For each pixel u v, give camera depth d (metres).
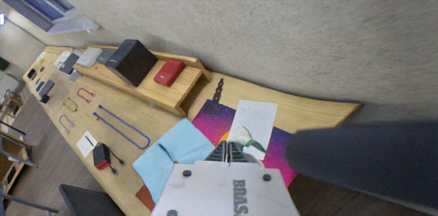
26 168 3.526
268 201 0.100
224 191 0.118
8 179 3.398
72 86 1.671
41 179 2.999
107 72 1.208
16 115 5.512
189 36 0.707
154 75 0.920
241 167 0.146
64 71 1.925
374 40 0.351
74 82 1.684
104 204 0.913
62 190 0.851
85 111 1.344
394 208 0.843
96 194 0.969
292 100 0.545
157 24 0.768
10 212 3.262
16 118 5.392
